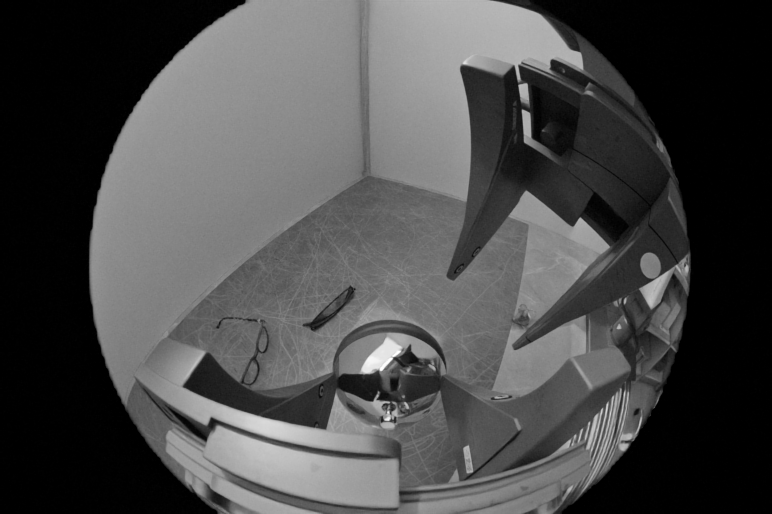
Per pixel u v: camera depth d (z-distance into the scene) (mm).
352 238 645
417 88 638
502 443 55
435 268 565
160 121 224
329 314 469
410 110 705
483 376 372
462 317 465
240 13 172
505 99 62
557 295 500
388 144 837
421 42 512
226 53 261
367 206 767
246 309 466
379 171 939
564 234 678
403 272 555
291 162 615
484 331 439
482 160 93
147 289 330
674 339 422
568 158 82
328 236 652
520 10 253
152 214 304
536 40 327
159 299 368
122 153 156
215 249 496
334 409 333
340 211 746
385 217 720
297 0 269
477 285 526
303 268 561
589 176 70
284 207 664
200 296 484
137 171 227
